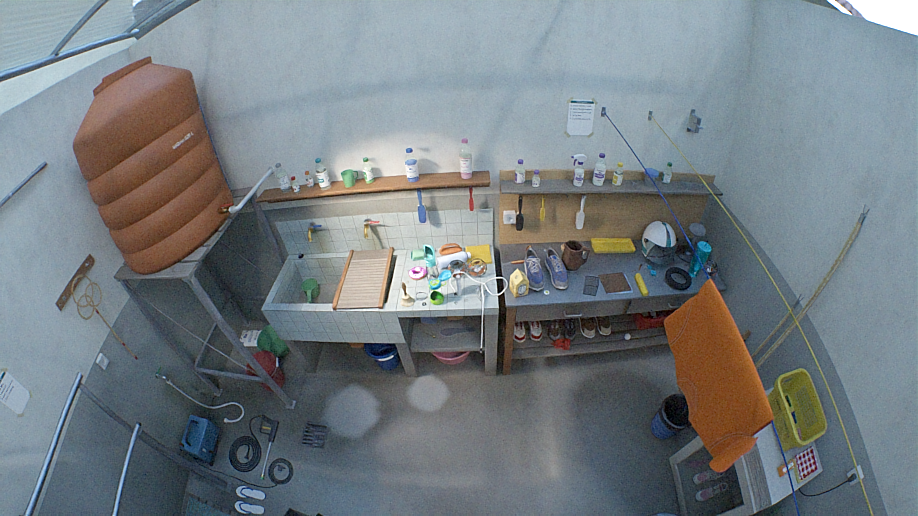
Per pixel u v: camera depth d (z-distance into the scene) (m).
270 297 2.040
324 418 2.200
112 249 1.357
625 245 2.223
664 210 2.101
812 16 0.705
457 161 1.928
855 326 0.783
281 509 1.638
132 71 0.933
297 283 2.377
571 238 2.265
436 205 2.122
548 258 2.031
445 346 2.273
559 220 2.170
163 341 1.792
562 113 1.728
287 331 2.096
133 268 1.304
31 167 0.607
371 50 1.500
